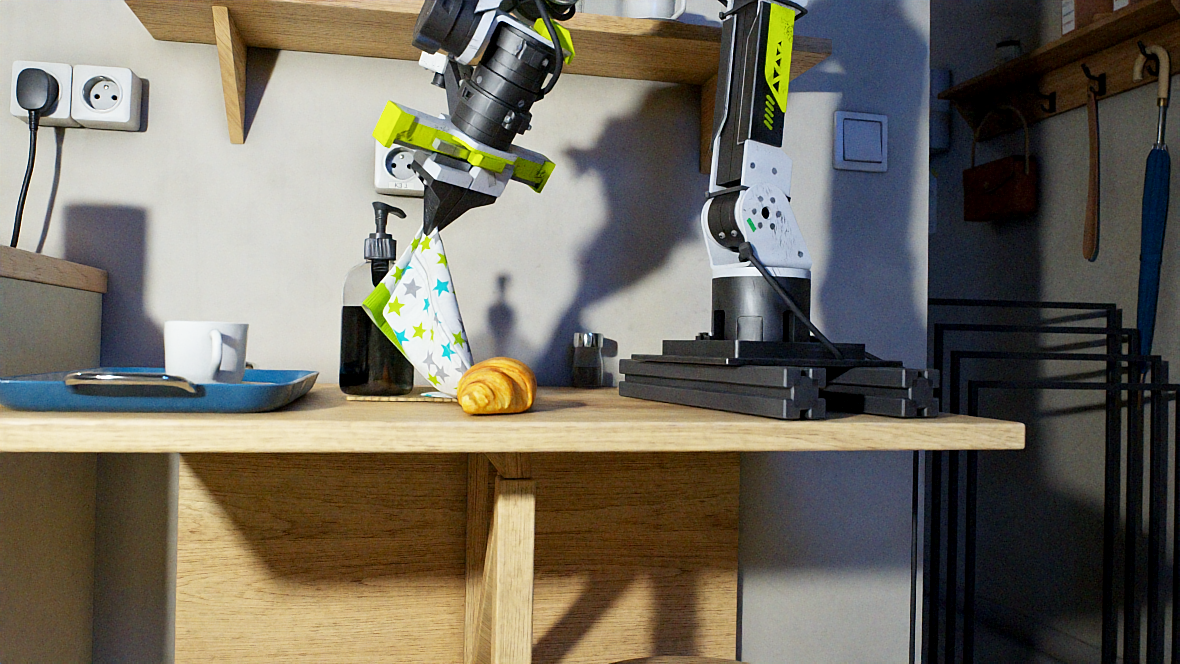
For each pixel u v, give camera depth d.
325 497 1.090
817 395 0.709
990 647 2.453
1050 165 2.464
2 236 1.039
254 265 1.098
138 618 1.062
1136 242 2.164
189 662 1.053
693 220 1.219
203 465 1.061
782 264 0.844
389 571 1.104
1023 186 2.481
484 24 0.720
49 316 0.886
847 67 1.272
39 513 0.872
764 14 0.839
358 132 1.127
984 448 0.722
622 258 1.197
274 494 1.077
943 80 2.926
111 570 1.057
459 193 0.791
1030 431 2.515
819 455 1.252
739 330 0.833
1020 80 2.536
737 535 1.201
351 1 0.963
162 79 1.079
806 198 1.255
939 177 2.978
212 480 1.062
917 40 1.297
